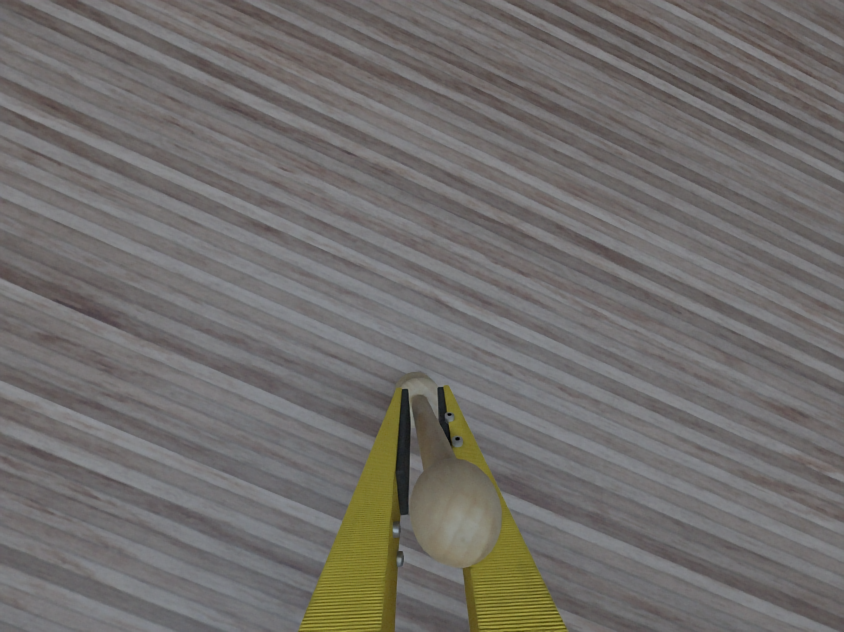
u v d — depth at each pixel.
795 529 0.155
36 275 0.134
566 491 0.146
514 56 0.167
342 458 0.138
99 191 0.140
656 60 0.176
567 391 0.151
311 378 0.141
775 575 0.152
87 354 0.133
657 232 0.165
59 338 0.132
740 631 0.147
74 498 0.127
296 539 0.133
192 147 0.146
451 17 0.166
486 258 0.154
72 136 0.141
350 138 0.154
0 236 0.134
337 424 0.140
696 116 0.174
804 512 0.157
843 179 0.180
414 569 0.137
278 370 0.140
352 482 0.138
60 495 0.127
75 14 0.147
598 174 0.165
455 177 0.157
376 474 0.065
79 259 0.136
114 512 0.128
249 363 0.139
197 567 0.129
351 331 0.144
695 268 0.165
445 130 0.159
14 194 0.137
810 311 0.169
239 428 0.136
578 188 0.163
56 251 0.136
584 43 0.172
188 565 0.128
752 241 0.170
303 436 0.138
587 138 0.166
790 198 0.175
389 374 0.144
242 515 0.132
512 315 0.152
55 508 0.126
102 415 0.131
